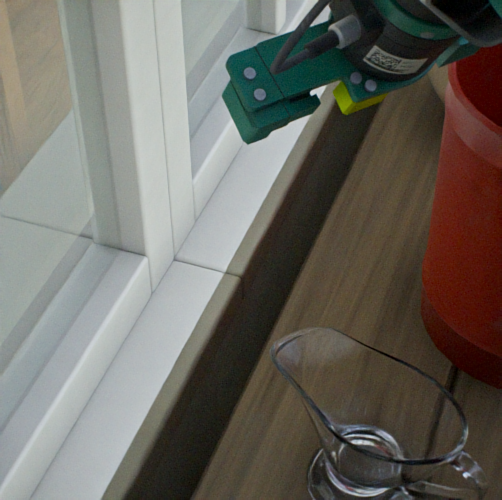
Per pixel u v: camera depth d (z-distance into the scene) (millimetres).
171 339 773
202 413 838
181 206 815
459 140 688
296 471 730
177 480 817
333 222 901
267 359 798
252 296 897
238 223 856
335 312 830
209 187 866
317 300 839
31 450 665
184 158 797
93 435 715
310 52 487
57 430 695
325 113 955
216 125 878
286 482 724
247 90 519
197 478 868
